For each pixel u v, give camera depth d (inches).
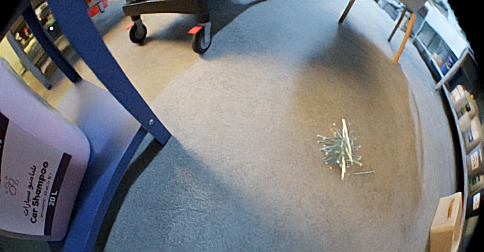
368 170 14.29
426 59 36.85
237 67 19.10
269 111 16.75
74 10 2.41
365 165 14.51
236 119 16.40
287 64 19.51
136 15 17.39
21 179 3.06
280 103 17.14
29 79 27.08
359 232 11.88
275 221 12.90
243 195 13.77
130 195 13.53
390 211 12.24
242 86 17.94
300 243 12.05
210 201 13.57
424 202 11.66
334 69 19.72
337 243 11.73
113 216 12.62
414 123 16.95
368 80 19.53
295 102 17.23
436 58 21.73
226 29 22.67
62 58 10.17
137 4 14.10
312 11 28.11
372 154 14.97
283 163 14.77
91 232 8.07
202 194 13.79
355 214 12.66
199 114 16.62
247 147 15.34
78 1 2.26
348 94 18.05
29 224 3.10
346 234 11.98
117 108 11.59
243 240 12.34
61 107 12.21
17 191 2.56
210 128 16.04
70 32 2.95
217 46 20.80
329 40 22.89
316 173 14.37
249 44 20.99
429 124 17.21
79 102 12.19
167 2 13.33
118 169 10.08
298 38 22.22
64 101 12.53
